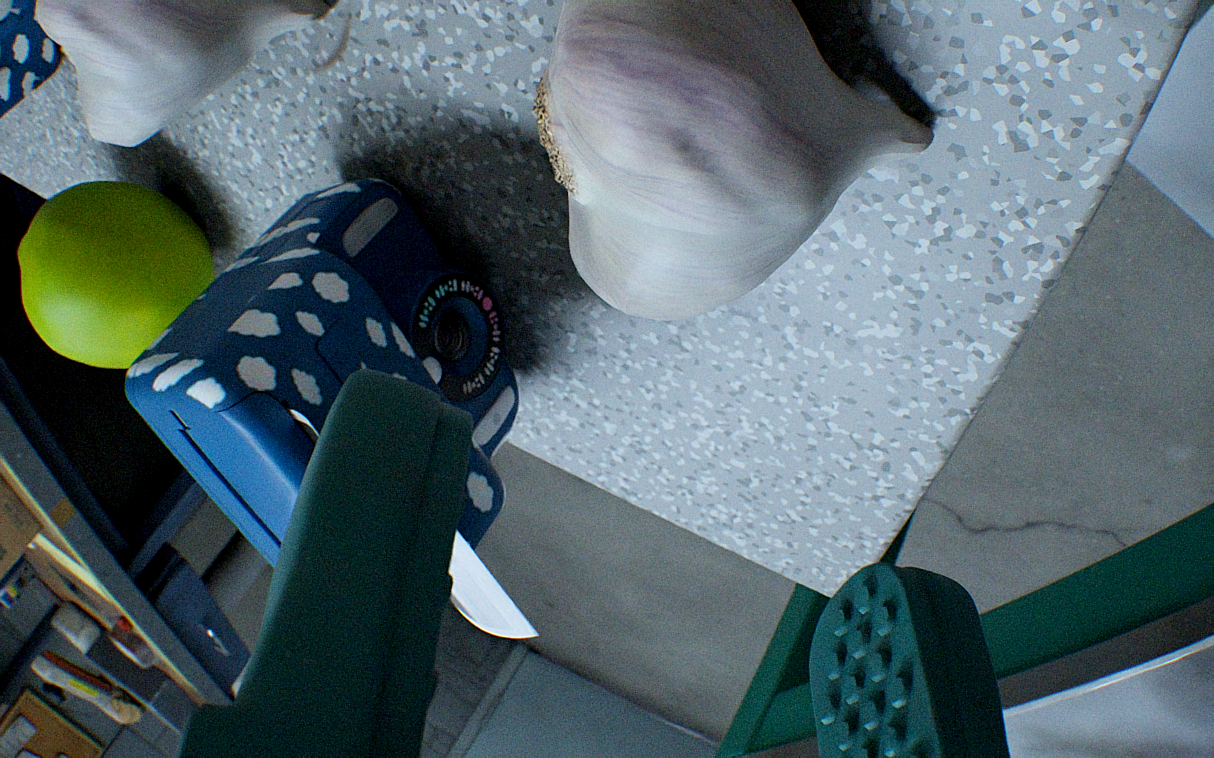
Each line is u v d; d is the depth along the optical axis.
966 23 0.155
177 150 0.307
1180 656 0.212
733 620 2.456
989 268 0.188
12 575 1.921
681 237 0.153
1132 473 1.435
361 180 0.252
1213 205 0.738
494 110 0.225
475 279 0.262
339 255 0.242
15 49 0.274
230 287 0.229
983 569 1.803
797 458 0.264
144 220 0.300
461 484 0.075
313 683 0.056
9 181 1.398
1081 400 1.390
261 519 0.229
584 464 0.322
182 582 1.711
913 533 1.830
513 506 2.587
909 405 0.228
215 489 0.230
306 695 0.056
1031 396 1.437
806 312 0.223
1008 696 0.276
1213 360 1.209
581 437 0.311
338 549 0.066
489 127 0.230
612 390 0.283
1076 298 1.269
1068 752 0.272
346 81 0.242
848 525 0.275
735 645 2.559
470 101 0.227
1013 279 0.187
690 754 3.162
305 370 0.206
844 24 0.167
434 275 0.251
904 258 0.198
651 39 0.132
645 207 0.152
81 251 0.287
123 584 1.511
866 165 0.167
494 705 3.212
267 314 0.208
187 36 0.201
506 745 3.141
